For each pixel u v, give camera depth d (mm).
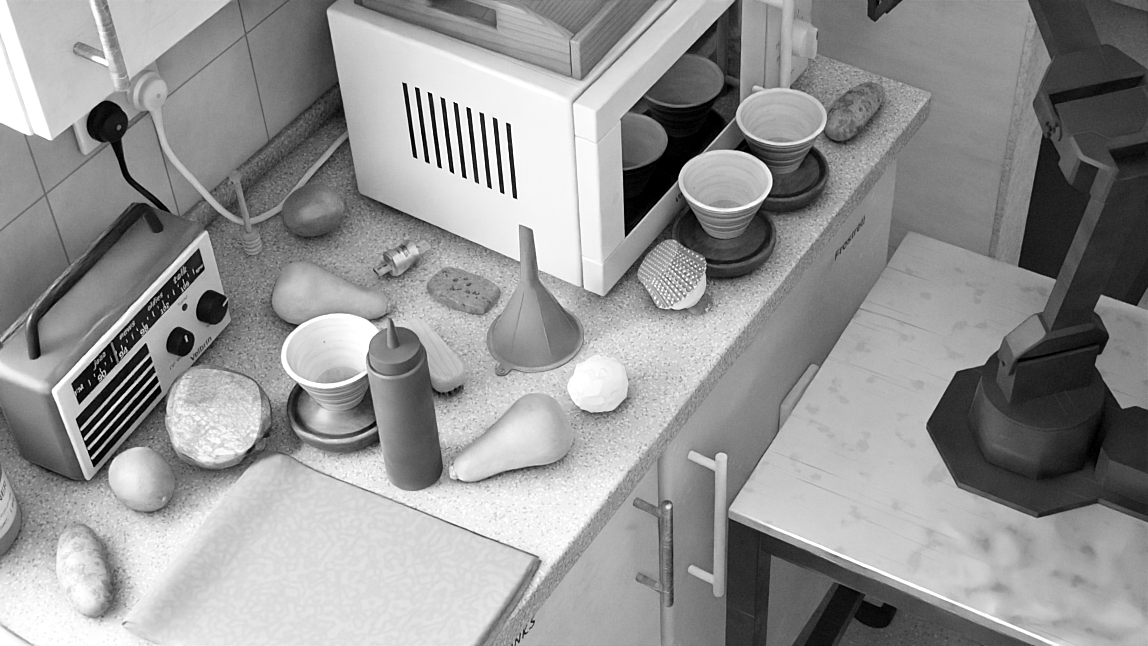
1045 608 1711
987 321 1983
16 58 1226
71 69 1263
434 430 1639
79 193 1769
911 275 2040
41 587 1618
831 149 1996
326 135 2056
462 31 1725
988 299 2007
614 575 1818
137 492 1637
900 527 1787
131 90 1754
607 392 1710
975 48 2176
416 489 1673
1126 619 1697
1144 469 1756
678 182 1880
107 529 1662
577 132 1684
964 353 1950
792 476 1840
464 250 1908
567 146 1706
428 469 1660
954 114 2261
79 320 1653
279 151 2017
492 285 1850
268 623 1571
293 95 2012
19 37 1209
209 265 1763
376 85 1816
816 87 2076
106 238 1666
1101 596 1717
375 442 1722
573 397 1721
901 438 1869
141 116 1805
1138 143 1513
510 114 1724
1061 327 1710
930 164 2337
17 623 1591
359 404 1709
